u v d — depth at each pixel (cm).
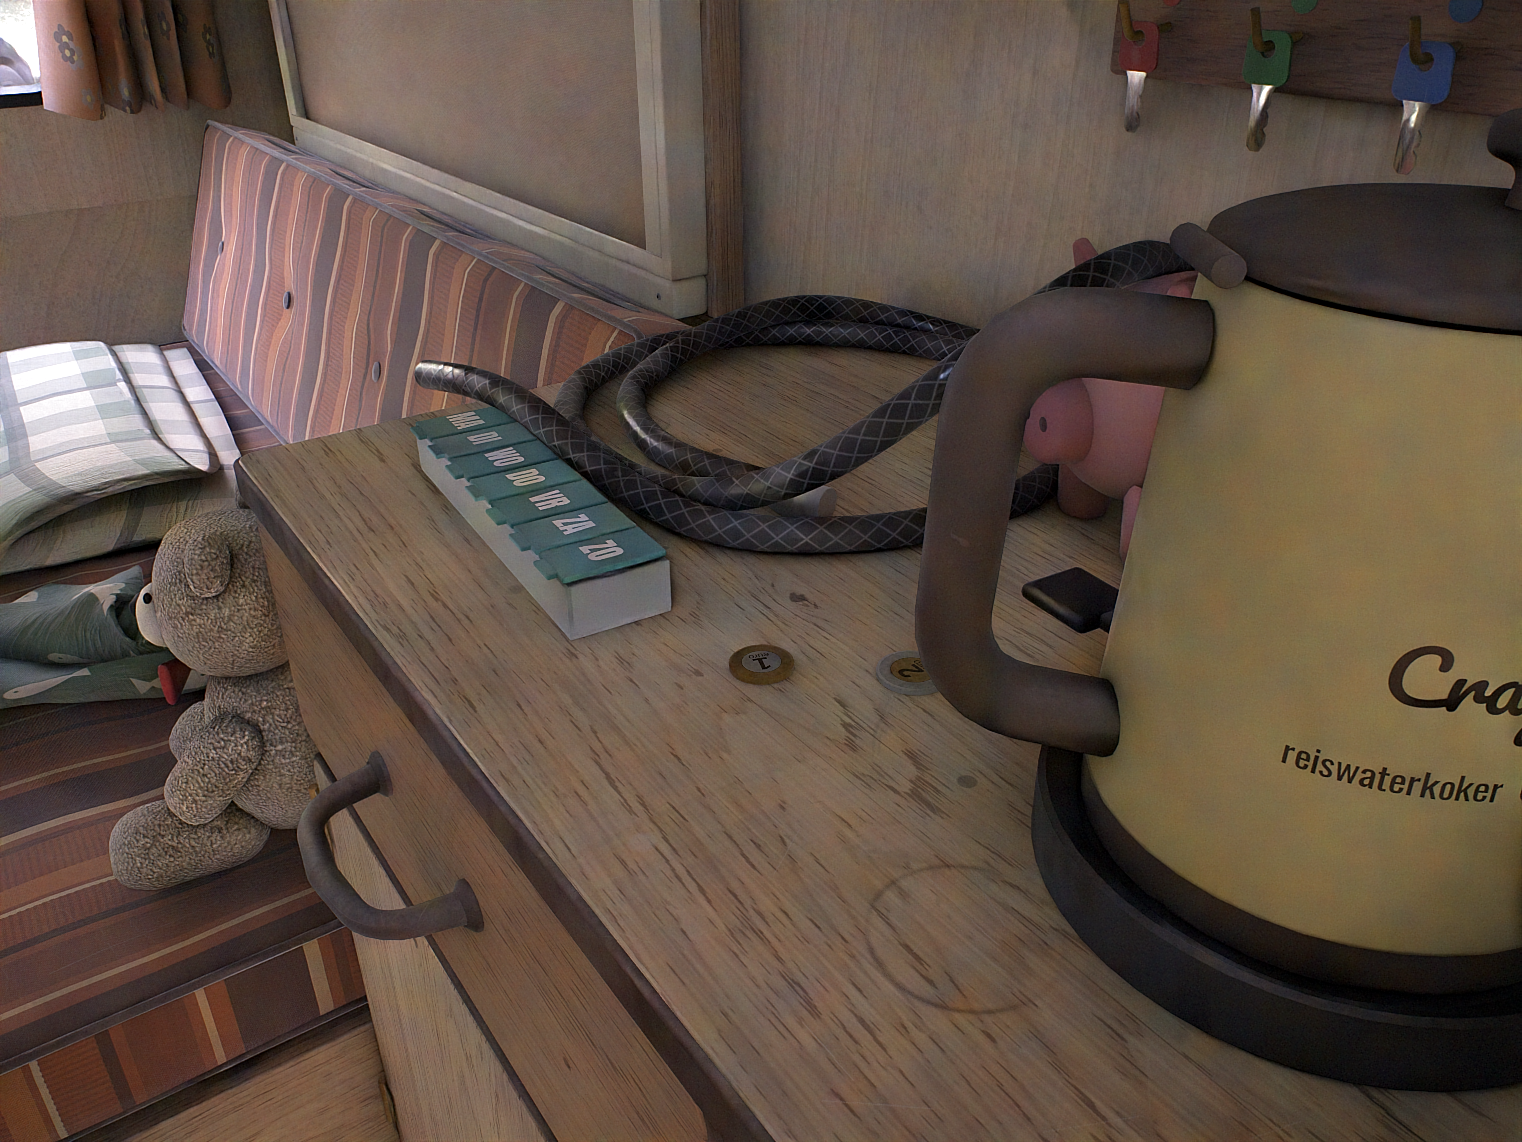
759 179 91.4
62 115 172.0
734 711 40.1
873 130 79.4
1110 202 65.3
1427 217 24.2
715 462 54.3
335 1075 79.7
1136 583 29.1
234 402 160.7
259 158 147.4
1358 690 24.4
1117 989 29.5
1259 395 24.2
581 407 62.2
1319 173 55.2
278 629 73.8
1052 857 31.7
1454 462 22.1
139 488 125.6
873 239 82.4
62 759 91.7
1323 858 26.1
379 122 142.5
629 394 62.4
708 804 35.9
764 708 40.2
